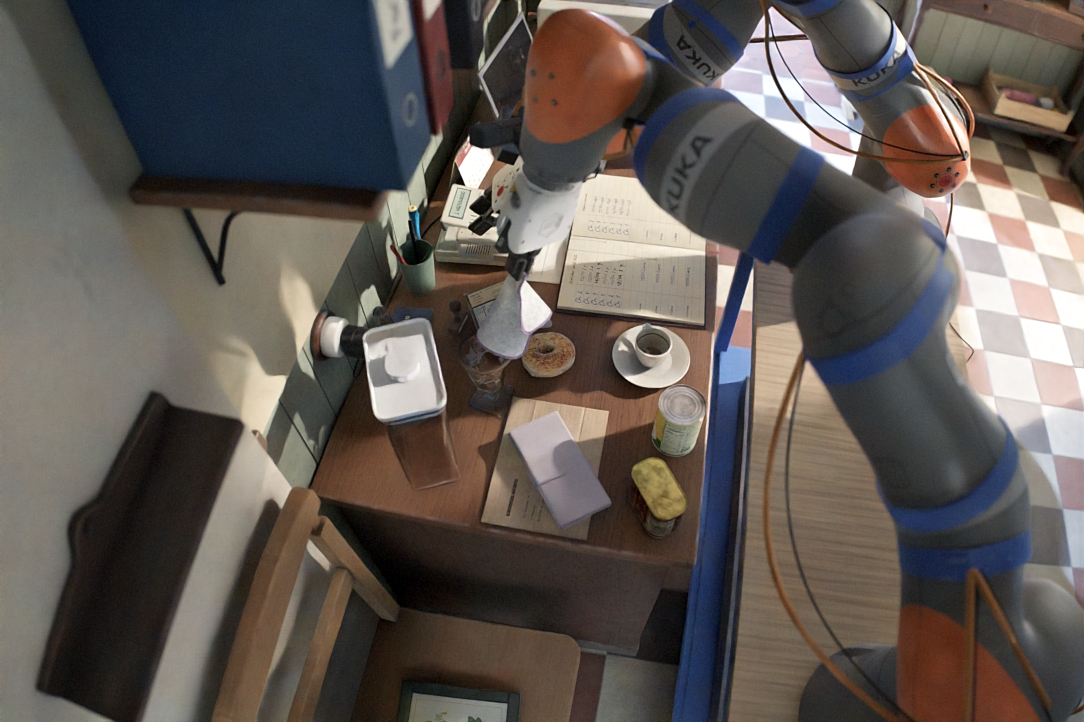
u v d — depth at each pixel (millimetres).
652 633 1703
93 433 538
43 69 457
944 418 515
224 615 793
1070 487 1885
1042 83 2755
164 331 624
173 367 647
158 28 463
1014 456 536
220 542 772
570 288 1346
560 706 1184
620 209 1473
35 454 469
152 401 606
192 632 722
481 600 1516
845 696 816
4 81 377
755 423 1190
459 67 684
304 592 1030
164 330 624
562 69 686
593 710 1593
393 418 913
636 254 1398
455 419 1192
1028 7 2231
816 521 1080
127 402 581
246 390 889
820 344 536
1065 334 2245
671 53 933
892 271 503
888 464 562
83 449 527
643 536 1064
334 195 574
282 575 819
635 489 1044
